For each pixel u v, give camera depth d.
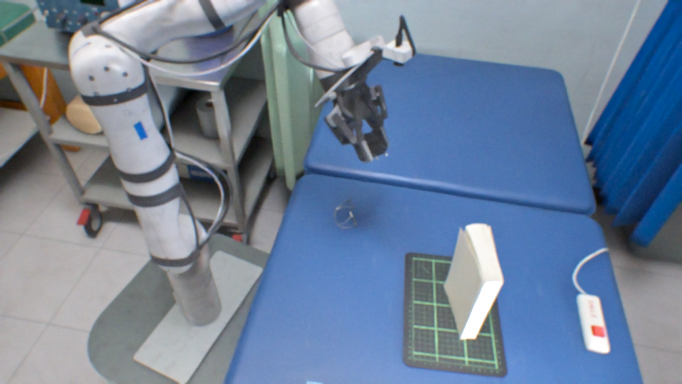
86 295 1.568
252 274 1.278
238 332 1.171
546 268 0.943
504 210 1.053
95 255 1.679
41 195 1.871
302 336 0.826
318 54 0.710
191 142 1.449
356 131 0.761
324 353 0.806
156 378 1.087
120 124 0.701
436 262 0.942
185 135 1.471
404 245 0.973
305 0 0.720
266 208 1.858
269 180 1.925
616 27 1.425
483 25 1.494
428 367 0.792
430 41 1.564
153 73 1.204
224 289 1.243
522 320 0.862
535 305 0.884
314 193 1.071
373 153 0.788
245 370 0.786
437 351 0.812
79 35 0.663
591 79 1.555
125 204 1.626
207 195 1.665
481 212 1.045
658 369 1.450
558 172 1.140
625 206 1.393
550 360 0.810
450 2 1.462
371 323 0.849
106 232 1.752
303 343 0.817
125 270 1.639
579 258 0.964
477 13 1.471
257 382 0.771
